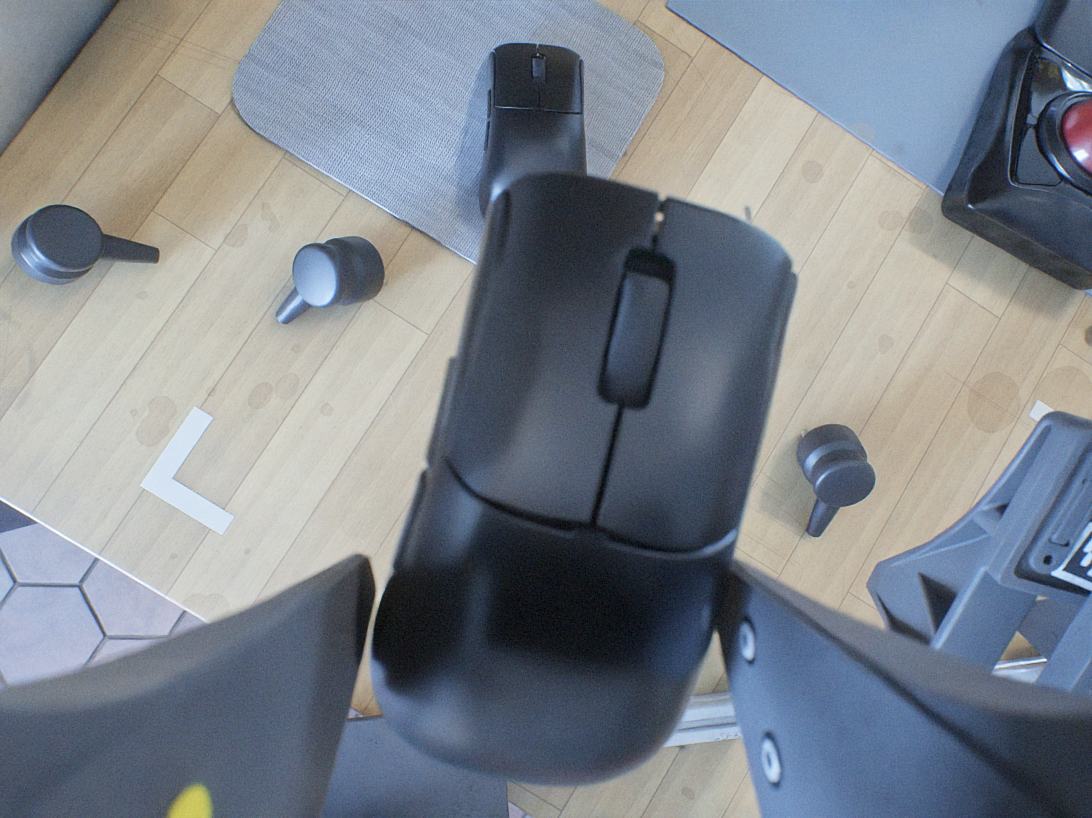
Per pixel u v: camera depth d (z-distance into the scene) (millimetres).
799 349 454
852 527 451
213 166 423
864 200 465
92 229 382
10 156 411
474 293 123
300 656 104
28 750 53
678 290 120
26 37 390
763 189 458
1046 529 203
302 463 418
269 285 422
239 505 413
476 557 112
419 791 389
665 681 119
